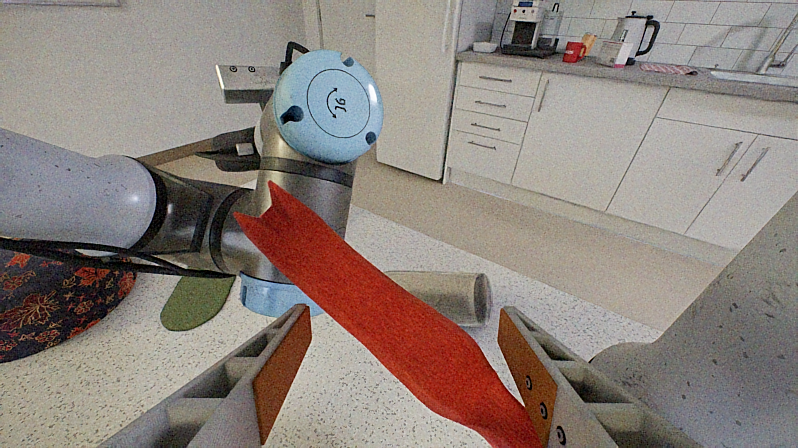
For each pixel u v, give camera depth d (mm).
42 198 137
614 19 1836
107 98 2065
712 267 1713
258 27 2721
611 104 1587
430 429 326
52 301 366
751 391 84
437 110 2070
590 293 1509
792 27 1463
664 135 1531
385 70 2139
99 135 2096
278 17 2839
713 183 1518
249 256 185
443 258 554
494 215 2056
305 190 181
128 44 2058
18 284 354
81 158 157
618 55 1509
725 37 1636
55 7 1751
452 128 2141
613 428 61
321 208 186
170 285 474
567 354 79
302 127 162
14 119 1769
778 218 84
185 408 60
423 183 2392
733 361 87
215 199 194
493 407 84
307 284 103
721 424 92
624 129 1608
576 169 1828
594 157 1746
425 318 90
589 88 1606
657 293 1529
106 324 413
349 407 341
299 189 180
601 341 425
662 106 1483
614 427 61
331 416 332
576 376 75
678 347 107
